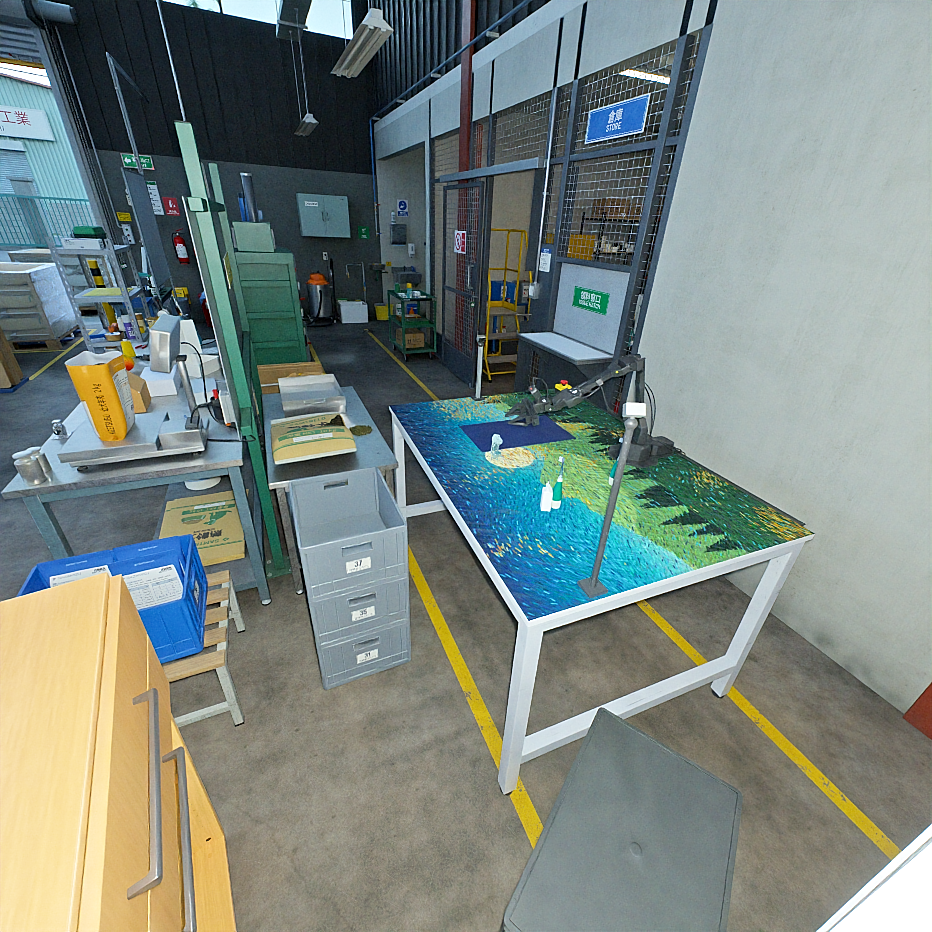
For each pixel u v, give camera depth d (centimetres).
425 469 186.7
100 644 74.6
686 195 240.1
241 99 670.6
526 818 148.3
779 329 207.3
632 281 283.7
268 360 473.4
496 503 156.0
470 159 456.4
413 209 826.8
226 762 159.8
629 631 218.4
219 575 191.2
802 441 205.8
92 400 163.8
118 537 265.3
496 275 658.0
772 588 158.6
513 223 633.3
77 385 160.6
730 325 228.6
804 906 132.8
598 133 293.8
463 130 454.2
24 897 47.6
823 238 186.3
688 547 138.7
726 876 104.2
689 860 106.7
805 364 199.6
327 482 192.9
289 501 270.3
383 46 647.5
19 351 580.8
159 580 159.8
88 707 65.2
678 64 233.3
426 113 540.4
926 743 177.1
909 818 154.1
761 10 195.0
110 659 73.6
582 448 197.8
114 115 627.2
